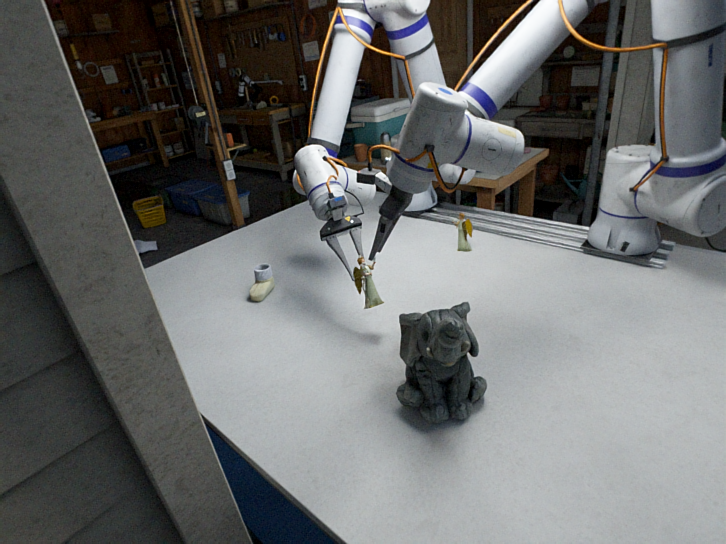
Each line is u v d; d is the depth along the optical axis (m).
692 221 1.037
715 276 1.175
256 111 5.501
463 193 4.430
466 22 3.941
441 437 0.810
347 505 0.711
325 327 1.168
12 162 0.385
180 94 7.584
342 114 1.333
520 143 0.869
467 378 0.834
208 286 1.451
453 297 1.229
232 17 5.948
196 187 4.980
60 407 0.501
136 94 7.349
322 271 1.456
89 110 6.437
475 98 0.956
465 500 0.696
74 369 0.506
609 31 2.370
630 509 0.651
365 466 0.773
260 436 0.860
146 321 0.517
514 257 1.396
